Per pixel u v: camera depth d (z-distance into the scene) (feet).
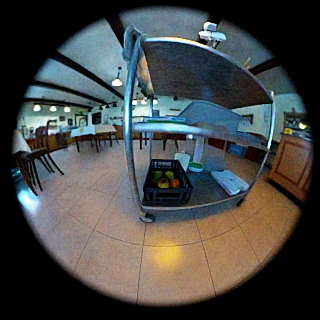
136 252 0.571
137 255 0.524
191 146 9.323
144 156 4.882
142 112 13.157
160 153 5.684
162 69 0.680
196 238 0.812
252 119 4.173
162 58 0.464
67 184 1.392
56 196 0.760
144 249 0.645
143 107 12.796
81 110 9.867
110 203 1.426
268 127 3.217
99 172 2.605
